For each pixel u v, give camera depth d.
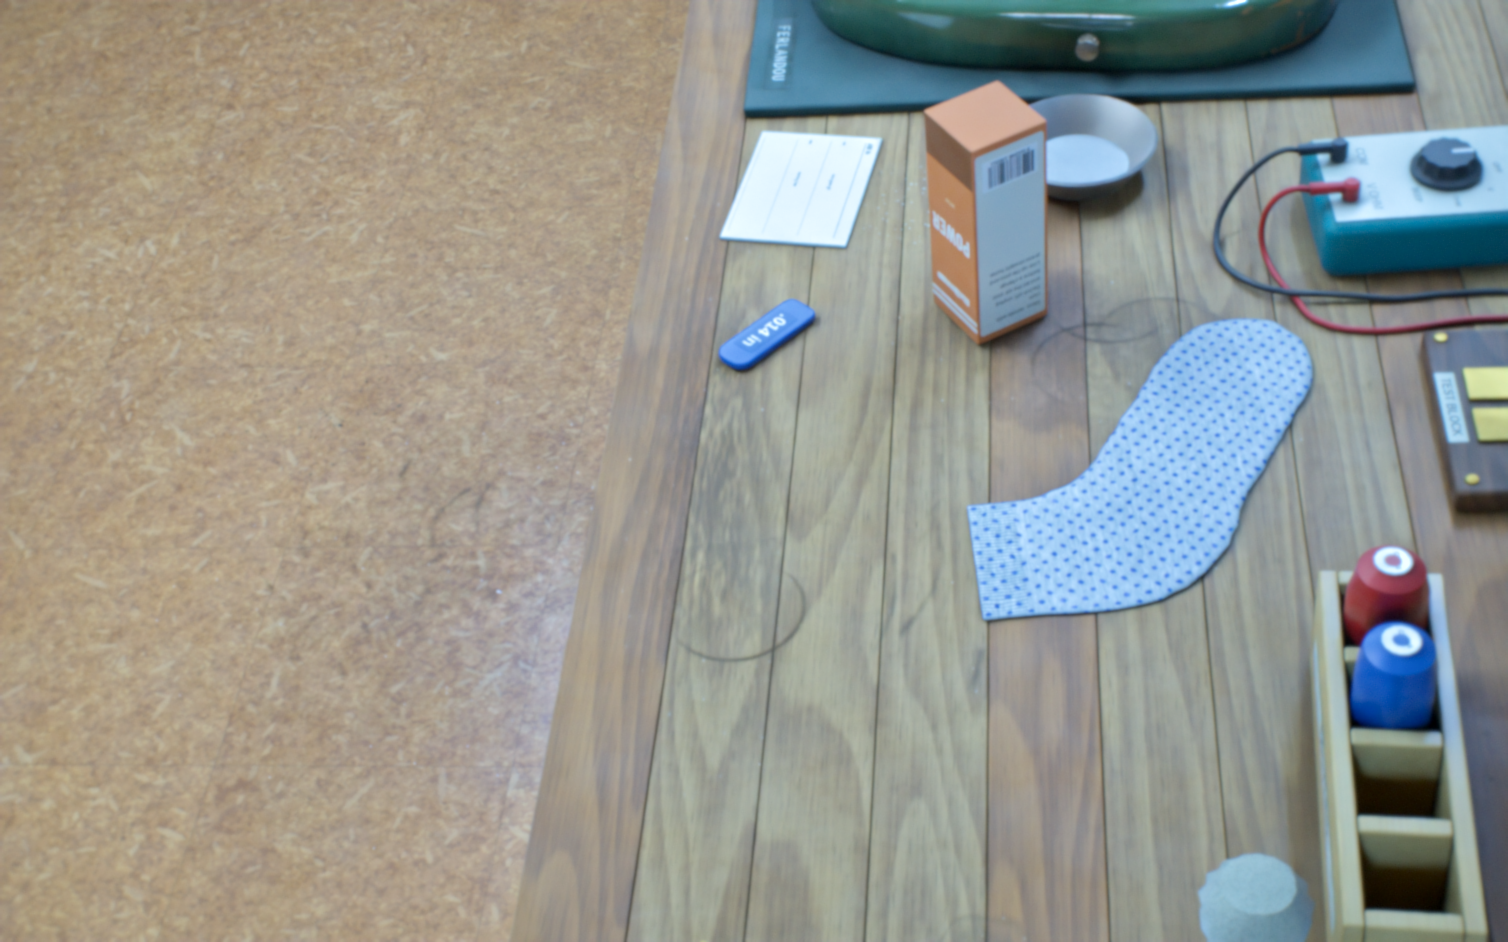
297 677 2.282
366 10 3.248
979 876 0.926
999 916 0.910
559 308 2.687
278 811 2.154
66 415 2.632
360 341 2.679
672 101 1.374
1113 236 1.231
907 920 0.913
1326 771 0.901
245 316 2.738
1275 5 1.303
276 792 2.172
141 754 2.226
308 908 2.065
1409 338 1.145
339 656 2.298
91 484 2.536
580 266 2.744
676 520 1.100
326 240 2.838
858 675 1.014
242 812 2.158
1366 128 1.281
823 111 1.343
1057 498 1.081
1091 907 0.909
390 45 3.170
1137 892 0.912
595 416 2.534
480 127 2.993
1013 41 1.331
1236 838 0.927
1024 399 1.140
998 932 0.905
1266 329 1.156
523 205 2.851
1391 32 1.336
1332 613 0.936
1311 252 1.204
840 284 1.225
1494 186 1.172
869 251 1.244
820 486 1.108
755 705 1.007
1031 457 1.108
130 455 2.567
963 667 1.011
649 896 0.935
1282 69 1.319
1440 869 0.862
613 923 0.927
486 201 2.865
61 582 2.422
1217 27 1.303
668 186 1.309
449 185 2.900
